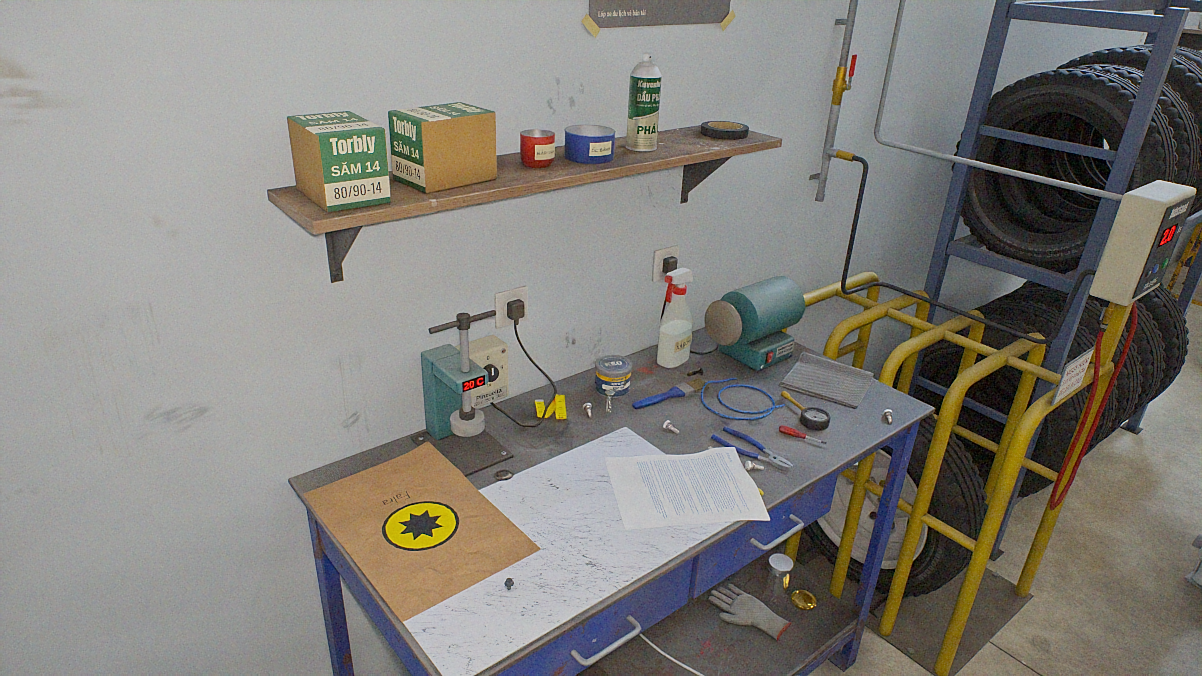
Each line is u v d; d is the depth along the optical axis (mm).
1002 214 2561
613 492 1512
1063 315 2034
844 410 1820
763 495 1527
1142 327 2825
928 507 2202
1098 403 2154
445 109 1350
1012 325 2573
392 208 1242
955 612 2107
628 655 2010
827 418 1737
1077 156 2870
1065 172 2791
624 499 1493
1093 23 2029
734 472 1571
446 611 1231
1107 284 1886
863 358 2728
